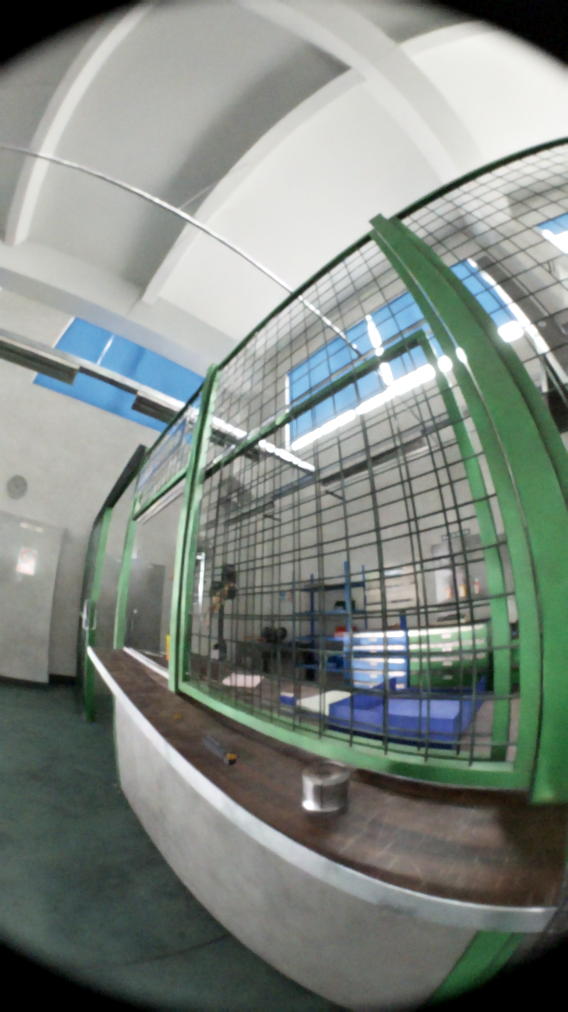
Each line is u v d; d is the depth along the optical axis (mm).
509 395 279
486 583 2358
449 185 402
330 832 172
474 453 357
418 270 430
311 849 148
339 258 697
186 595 812
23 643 2208
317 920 164
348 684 2563
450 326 361
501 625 274
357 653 381
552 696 166
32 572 2537
